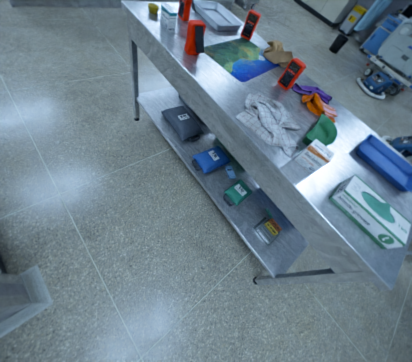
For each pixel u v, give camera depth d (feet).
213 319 3.842
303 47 13.034
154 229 4.414
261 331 3.959
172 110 4.900
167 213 4.686
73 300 3.425
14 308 2.732
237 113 2.733
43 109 5.225
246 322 3.969
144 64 7.417
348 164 2.827
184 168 5.483
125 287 3.722
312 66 11.779
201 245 4.516
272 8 15.685
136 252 4.078
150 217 4.528
